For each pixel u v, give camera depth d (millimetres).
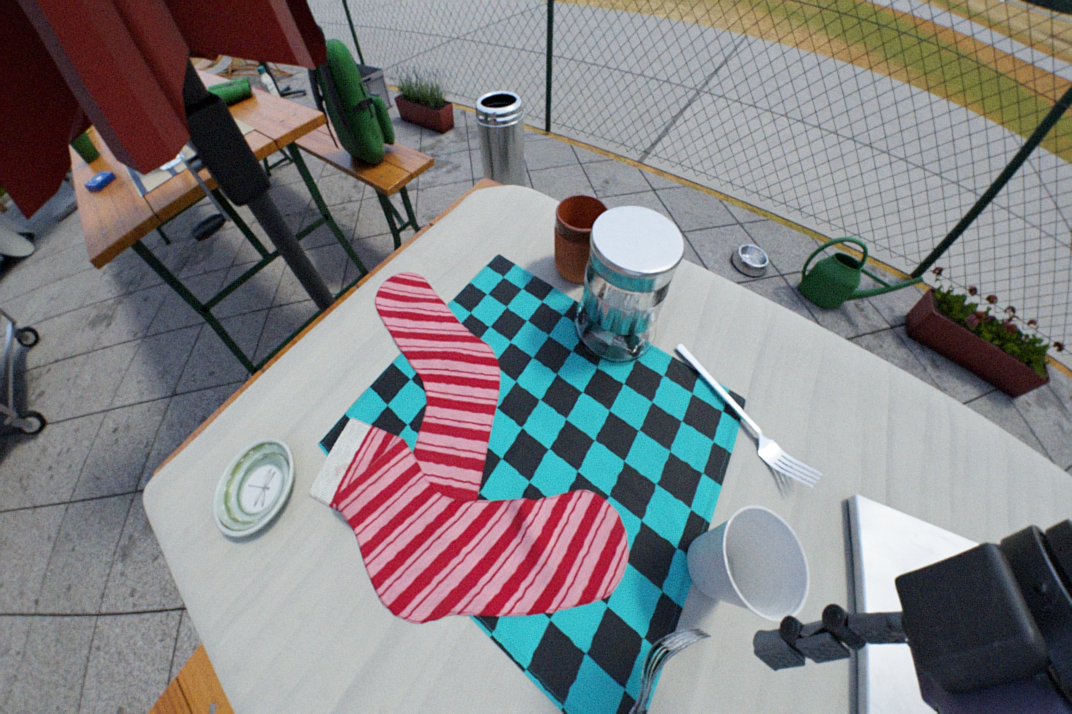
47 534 977
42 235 2234
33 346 1518
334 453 355
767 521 240
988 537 275
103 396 1316
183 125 342
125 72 271
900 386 366
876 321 1395
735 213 1847
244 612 272
